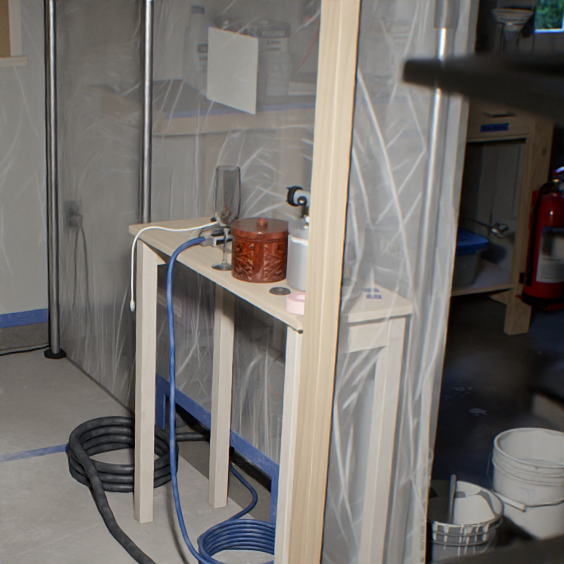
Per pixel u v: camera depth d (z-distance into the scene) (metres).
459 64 0.929
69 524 3.472
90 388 4.346
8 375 4.448
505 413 4.186
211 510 3.552
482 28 5.000
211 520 3.499
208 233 3.137
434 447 3.941
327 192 2.382
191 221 3.237
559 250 1.162
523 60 0.958
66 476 3.737
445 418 4.144
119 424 3.857
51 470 3.772
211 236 3.023
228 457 3.514
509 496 3.344
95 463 3.632
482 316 5.067
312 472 2.605
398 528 2.844
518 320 4.860
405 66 0.958
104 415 4.140
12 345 4.696
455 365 4.575
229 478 3.736
